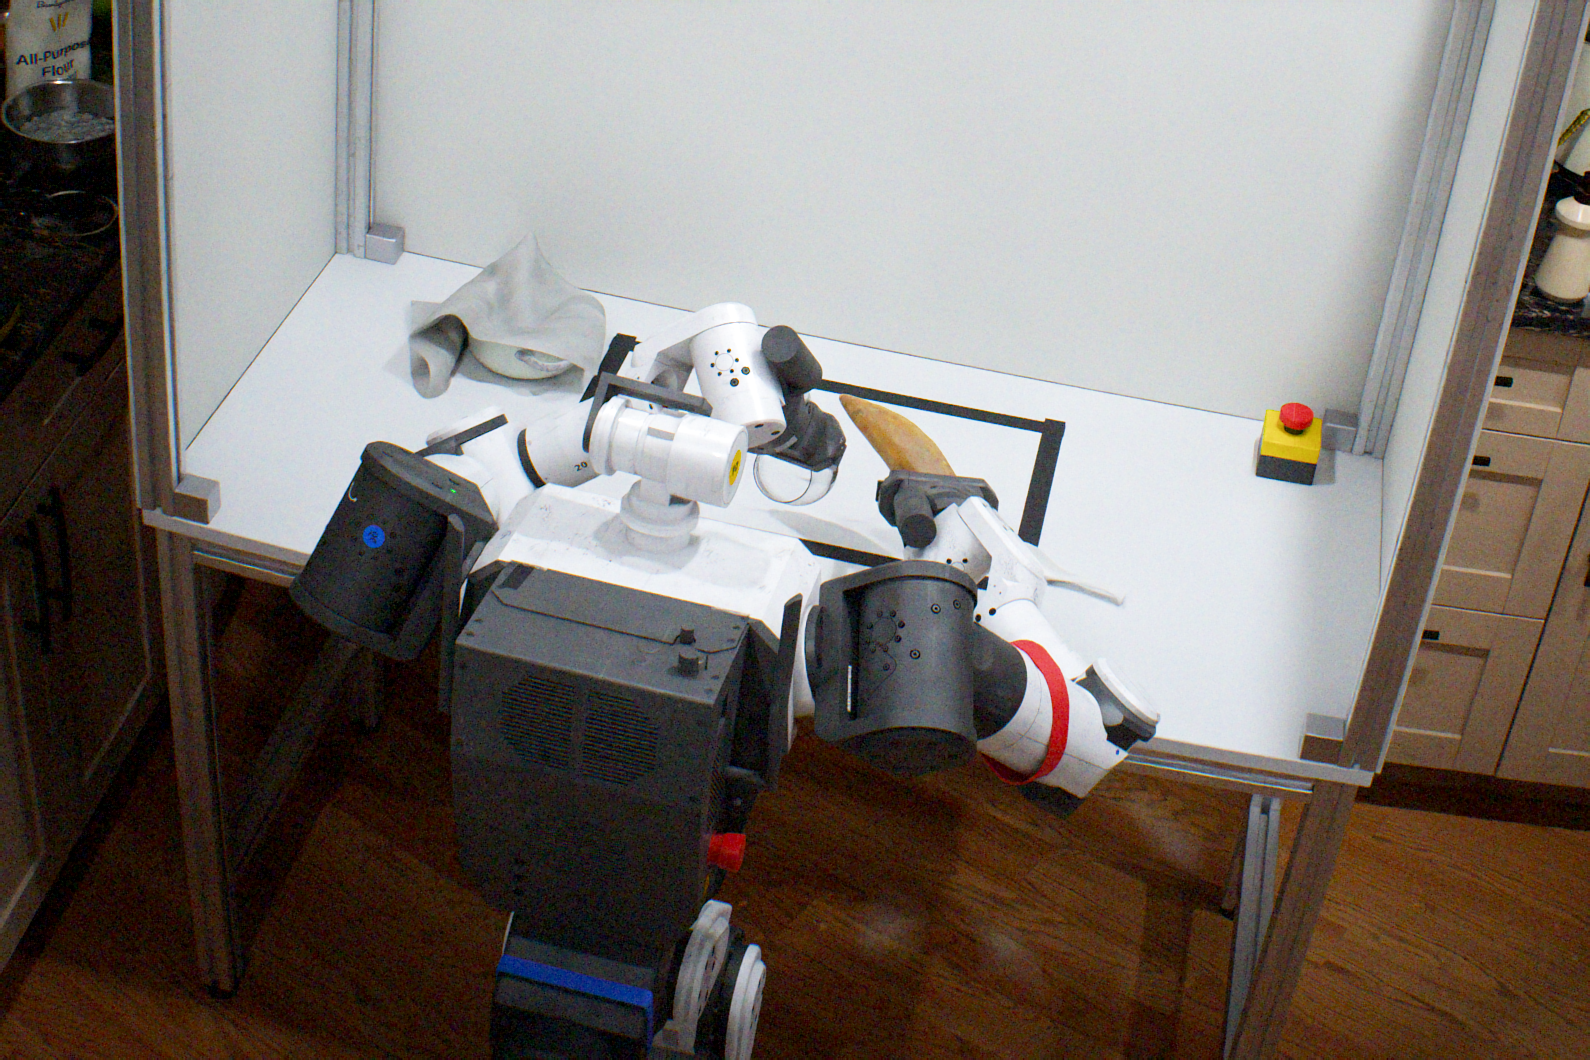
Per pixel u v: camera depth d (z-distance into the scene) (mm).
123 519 2998
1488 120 2556
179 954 2901
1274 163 2839
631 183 2981
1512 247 2142
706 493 1863
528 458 2196
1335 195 2843
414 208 3045
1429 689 3369
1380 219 2847
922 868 3276
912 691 1821
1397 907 3300
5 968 2810
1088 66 2826
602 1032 1859
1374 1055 3028
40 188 2860
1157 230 2896
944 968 3102
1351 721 2375
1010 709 1910
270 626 3537
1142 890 3285
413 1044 2839
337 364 2822
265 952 2936
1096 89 2836
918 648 1844
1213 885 3309
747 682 1836
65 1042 2721
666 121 2939
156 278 2386
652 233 3004
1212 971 3150
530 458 2191
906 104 2881
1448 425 2234
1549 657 3316
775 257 2990
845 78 2880
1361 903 3301
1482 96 2645
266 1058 2770
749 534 1947
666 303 3041
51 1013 2759
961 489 2382
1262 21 2772
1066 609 2592
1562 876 3385
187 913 2971
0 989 2775
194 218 2553
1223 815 3448
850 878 3239
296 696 3095
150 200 2349
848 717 1846
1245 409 2975
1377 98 2787
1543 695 3344
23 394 2611
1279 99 2806
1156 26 2794
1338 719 2417
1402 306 2852
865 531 2675
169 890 3003
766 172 2946
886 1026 2992
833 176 2934
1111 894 3271
